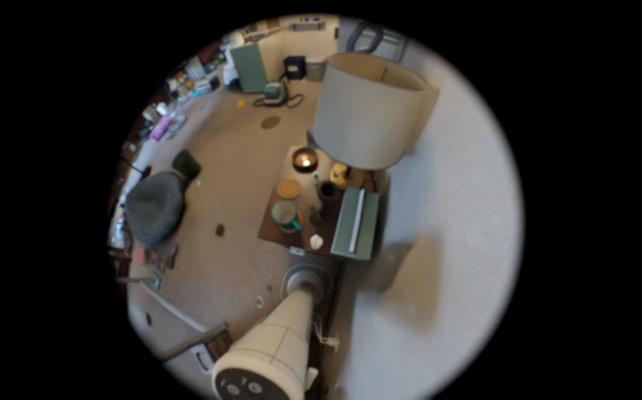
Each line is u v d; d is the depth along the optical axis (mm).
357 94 186
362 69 251
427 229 236
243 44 932
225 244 1112
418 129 295
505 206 82
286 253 1091
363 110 206
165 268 1045
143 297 937
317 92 1666
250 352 143
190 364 777
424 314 179
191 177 1269
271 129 1447
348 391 283
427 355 131
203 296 991
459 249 149
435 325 146
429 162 250
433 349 127
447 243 176
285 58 1491
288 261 1075
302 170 610
